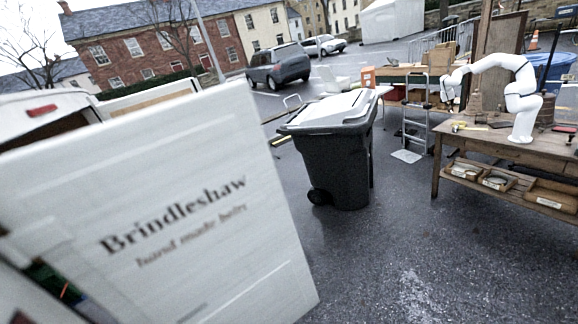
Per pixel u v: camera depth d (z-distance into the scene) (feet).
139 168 1.831
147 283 2.175
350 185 7.367
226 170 2.216
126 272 2.042
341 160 6.903
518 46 6.605
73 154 1.605
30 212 1.587
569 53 8.563
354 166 7.026
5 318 1.337
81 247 1.801
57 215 1.659
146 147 1.814
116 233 1.897
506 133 5.541
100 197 1.759
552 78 8.417
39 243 1.632
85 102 4.435
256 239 2.688
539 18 23.847
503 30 6.707
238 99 2.069
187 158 1.995
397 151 10.675
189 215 2.171
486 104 8.097
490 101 7.945
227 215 2.381
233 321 2.930
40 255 1.696
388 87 11.750
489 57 5.155
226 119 2.059
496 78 7.457
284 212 2.793
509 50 6.830
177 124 1.880
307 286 3.527
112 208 1.824
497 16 6.640
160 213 2.028
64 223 1.695
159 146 1.853
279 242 2.914
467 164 7.193
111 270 1.971
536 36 18.893
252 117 2.192
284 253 3.027
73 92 4.110
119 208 1.849
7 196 1.503
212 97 1.951
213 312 2.727
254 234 2.648
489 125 6.022
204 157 2.067
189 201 2.127
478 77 6.603
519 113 4.976
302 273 3.360
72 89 4.060
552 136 5.026
